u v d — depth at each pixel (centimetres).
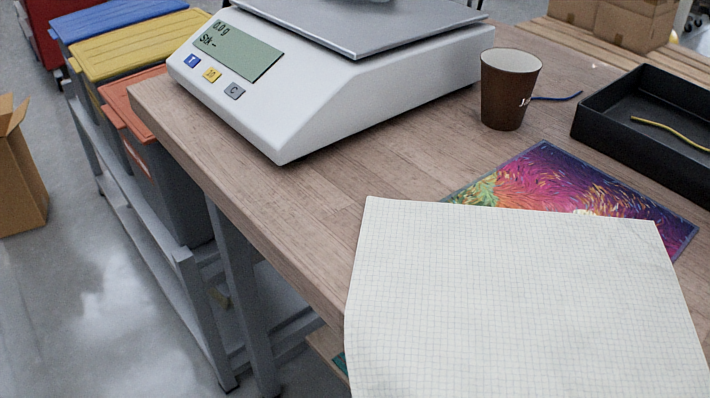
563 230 43.2
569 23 301.5
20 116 153.8
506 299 37.4
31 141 224.6
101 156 133.1
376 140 55.2
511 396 31.0
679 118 59.6
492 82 53.0
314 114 48.6
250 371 130.5
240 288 93.1
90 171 203.1
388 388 33.2
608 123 50.9
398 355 33.9
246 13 64.7
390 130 56.8
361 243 42.3
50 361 130.0
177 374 129.1
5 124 165.3
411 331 35.3
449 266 40.1
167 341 137.4
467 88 65.1
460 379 32.3
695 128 57.7
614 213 45.0
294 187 48.8
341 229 44.1
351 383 35.4
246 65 56.5
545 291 37.9
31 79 284.4
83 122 148.4
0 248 166.0
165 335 139.0
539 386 31.4
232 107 53.8
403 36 53.0
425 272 39.7
